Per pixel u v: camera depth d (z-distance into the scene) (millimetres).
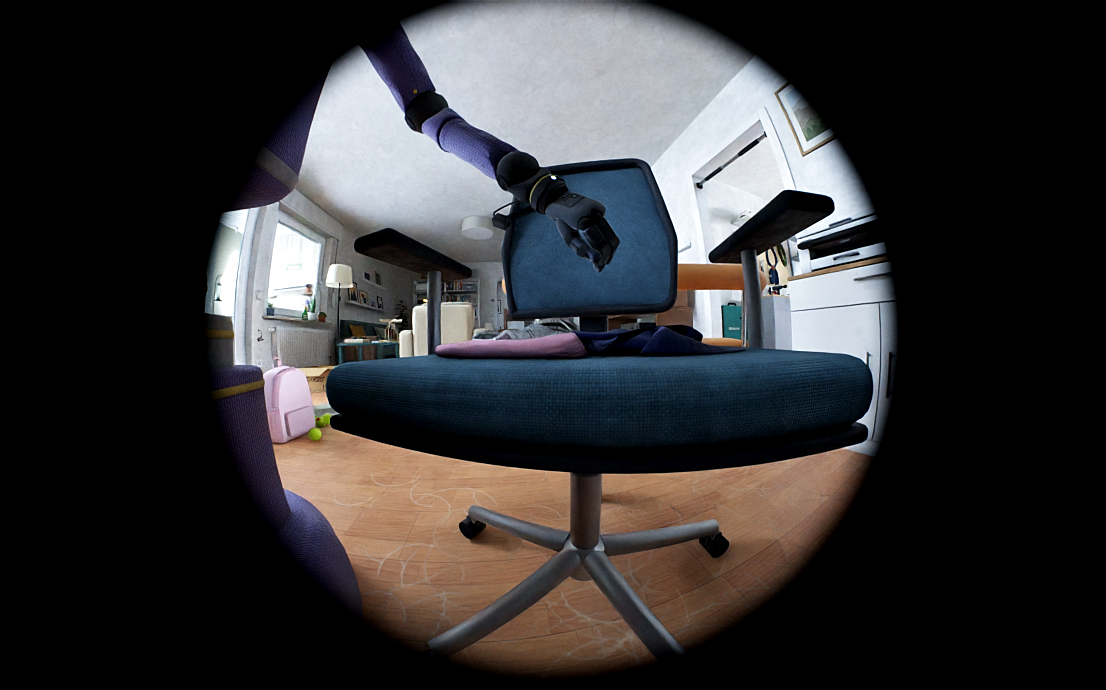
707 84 1272
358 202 2741
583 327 664
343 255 3378
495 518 460
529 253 657
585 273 630
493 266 6077
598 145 2185
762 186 2464
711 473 711
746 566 320
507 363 191
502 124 1869
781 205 203
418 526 514
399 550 418
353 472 723
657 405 128
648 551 433
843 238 592
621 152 2274
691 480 694
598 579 288
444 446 161
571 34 1025
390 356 3613
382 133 1707
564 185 337
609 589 266
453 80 1329
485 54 1147
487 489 725
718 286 984
